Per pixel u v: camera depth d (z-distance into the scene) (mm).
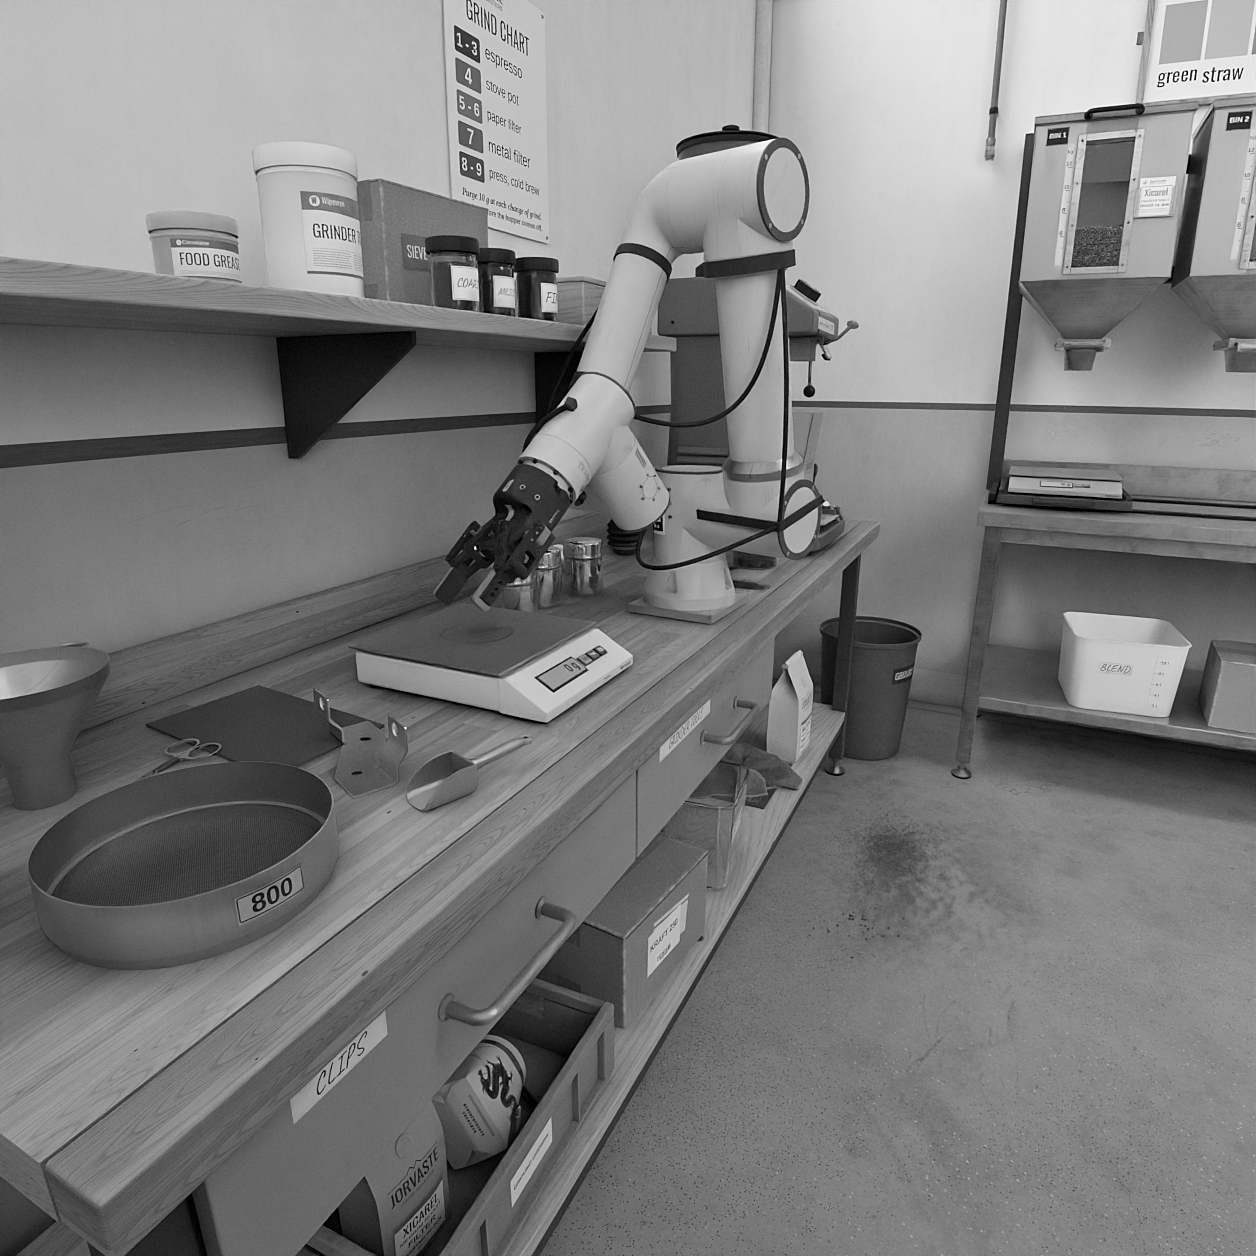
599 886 857
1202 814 2101
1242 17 2022
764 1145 1184
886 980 1520
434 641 969
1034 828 2044
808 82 2533
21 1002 467
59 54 755
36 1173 374
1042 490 2108
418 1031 594
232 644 1001
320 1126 509
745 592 1418
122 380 858
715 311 1678
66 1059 427
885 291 2592
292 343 1013
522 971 653
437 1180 821
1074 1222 1060
